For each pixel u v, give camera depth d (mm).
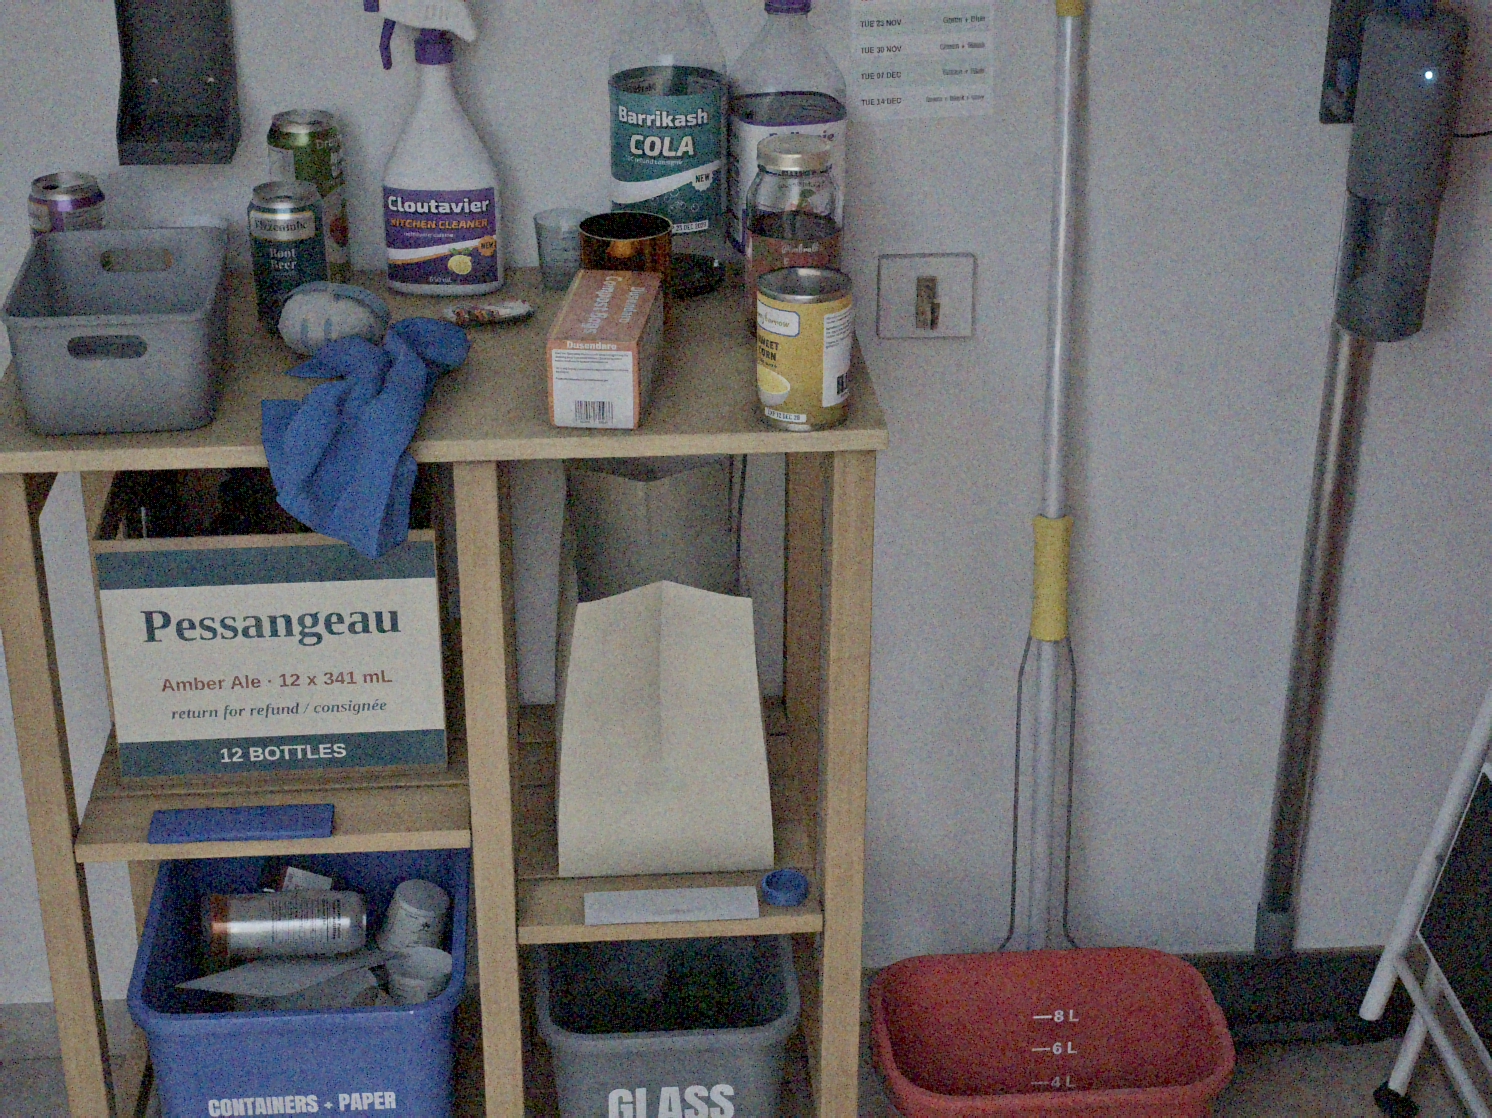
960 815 2616
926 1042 2447
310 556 2072
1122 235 2350
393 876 2541
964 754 2584
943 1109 2221
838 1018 2206
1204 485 2472
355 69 2224
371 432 1888
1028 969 2428
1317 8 2270
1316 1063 2654
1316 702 2541
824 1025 2208
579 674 2122
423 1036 2205
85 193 2107
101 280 2084
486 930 2136
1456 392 2449
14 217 2257
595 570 2386
